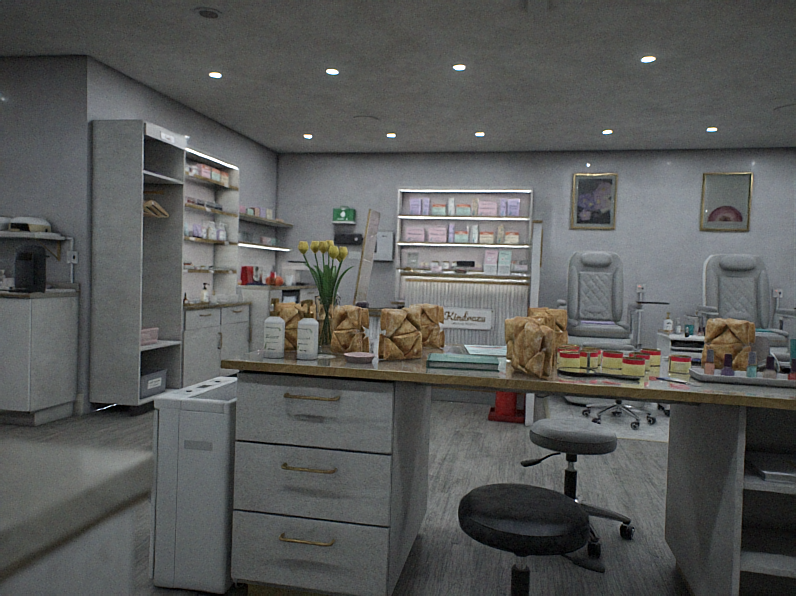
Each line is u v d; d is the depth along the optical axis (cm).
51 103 430.4
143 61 431.4
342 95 492.5
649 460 368.2
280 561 187.8
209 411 197.5
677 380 176.2
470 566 225.3
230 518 200.2
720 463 175.3
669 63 400.1
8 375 393.8
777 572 161.9
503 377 171.8
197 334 500.0
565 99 484.0
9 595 38.2
